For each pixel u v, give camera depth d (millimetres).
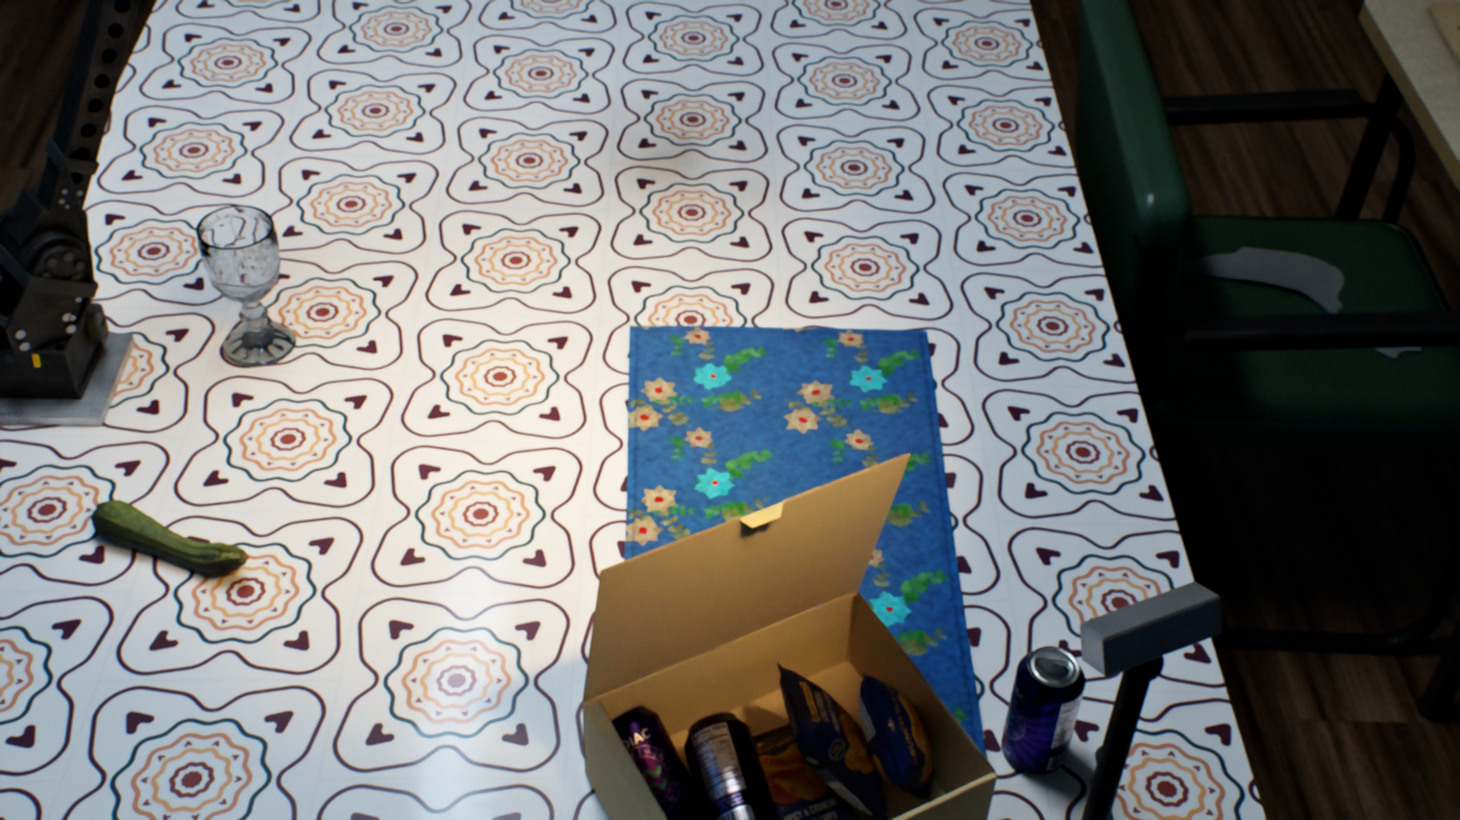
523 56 2430
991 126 2330
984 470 1824
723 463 1814
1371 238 2691
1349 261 2641
